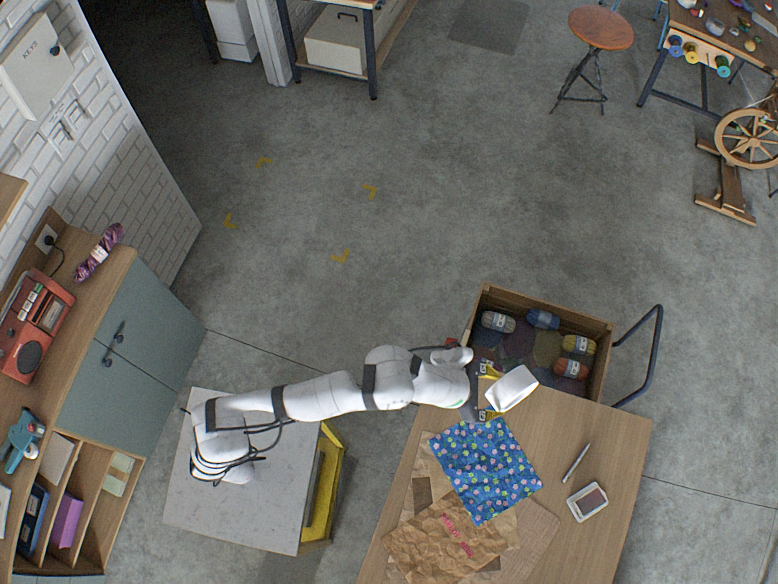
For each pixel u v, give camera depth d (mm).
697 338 2473
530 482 1394
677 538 2101
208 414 875
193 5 2807
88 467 1937
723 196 2659
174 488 1507
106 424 1823
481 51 3251
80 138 1696
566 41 3299
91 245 1718
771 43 2382
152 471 2280
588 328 2185
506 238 2708
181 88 3200
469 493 1382
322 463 2151
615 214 2757
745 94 3154
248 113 3082
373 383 860
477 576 1299
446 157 2913
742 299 2548
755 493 2147
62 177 1671
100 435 1798
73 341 1579
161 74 3268
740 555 2031
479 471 1406
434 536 1341
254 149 2970
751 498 2140
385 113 3048
